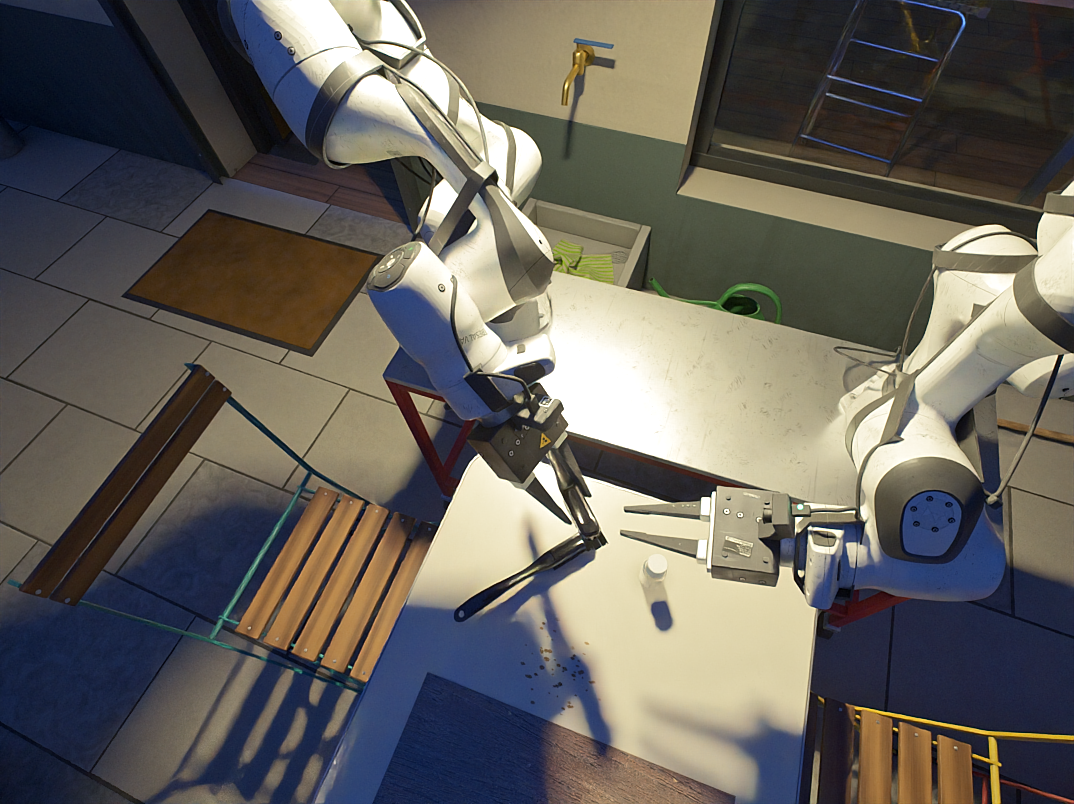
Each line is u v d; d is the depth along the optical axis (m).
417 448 1.830
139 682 1.489
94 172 2.629
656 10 1.370
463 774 0.744
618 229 1.941
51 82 2.487
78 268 2.301
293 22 0.538
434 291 0.528
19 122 2.857
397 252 0.548
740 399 1.050
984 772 1.339
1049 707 1.405
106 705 1.462
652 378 1.080
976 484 0.499
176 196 2.523
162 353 2.061
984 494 0.505
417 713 0.782
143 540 1.692
